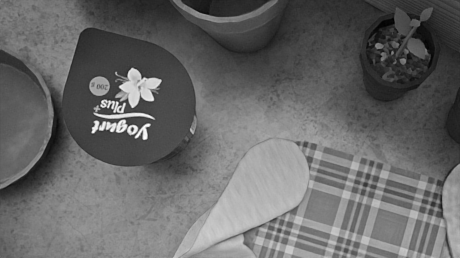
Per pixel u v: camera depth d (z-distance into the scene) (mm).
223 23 331
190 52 425
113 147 356
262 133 418
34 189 413
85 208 411
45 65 424
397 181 410
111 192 413
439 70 424
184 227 410
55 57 425
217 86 422
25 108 416
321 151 413
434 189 410
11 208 411
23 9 429
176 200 412
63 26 427
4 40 426
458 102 355
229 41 383
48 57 425
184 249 383
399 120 419
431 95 422
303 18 429
